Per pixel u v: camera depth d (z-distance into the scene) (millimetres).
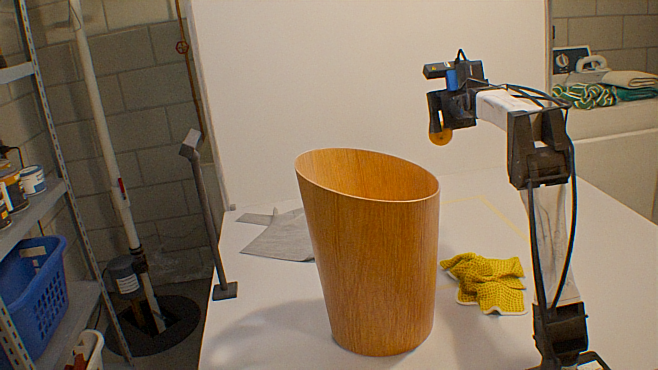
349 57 1514
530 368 786
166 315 2575
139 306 2275
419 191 951
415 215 775
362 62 1525
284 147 1591
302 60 1498
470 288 997
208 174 1879
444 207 1459
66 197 1641
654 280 963
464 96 974
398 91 1574
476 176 1658
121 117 2328
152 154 2417
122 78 2261
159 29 2207
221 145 1560
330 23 1469
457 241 1257
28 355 1152
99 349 1649
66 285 1587
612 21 2503
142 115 2340
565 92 1914
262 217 1543
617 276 1004
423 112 1610
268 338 977
